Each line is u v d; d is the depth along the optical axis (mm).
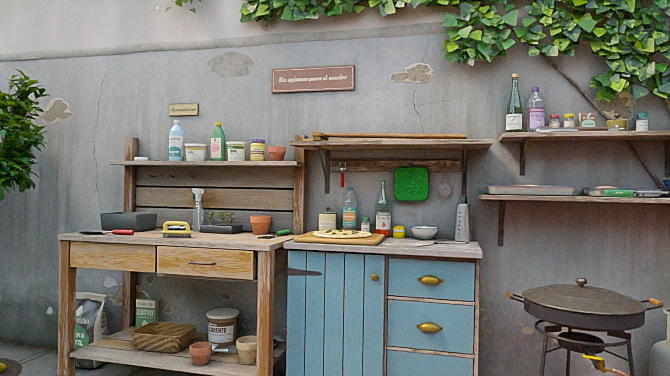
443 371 2008
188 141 2844
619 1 2176
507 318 2380
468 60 2361
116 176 2973
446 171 2416
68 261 2401
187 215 2810
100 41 3003
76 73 3054
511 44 2282
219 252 2173
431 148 2406
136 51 2933
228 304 2773
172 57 2874
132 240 2293
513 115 2273
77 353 2406
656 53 2216
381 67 2547
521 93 2367
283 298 2686
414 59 2503
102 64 3003
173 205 2835
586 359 2287
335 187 2610
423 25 2484
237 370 2219
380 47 2549
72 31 3058
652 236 2218
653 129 2218
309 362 2139
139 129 2932
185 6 2848
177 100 2864
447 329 2005
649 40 2144
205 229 2607
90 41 3022
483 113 2413
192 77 2839
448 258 2005
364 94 2571
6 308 3193
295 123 2671
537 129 2223
